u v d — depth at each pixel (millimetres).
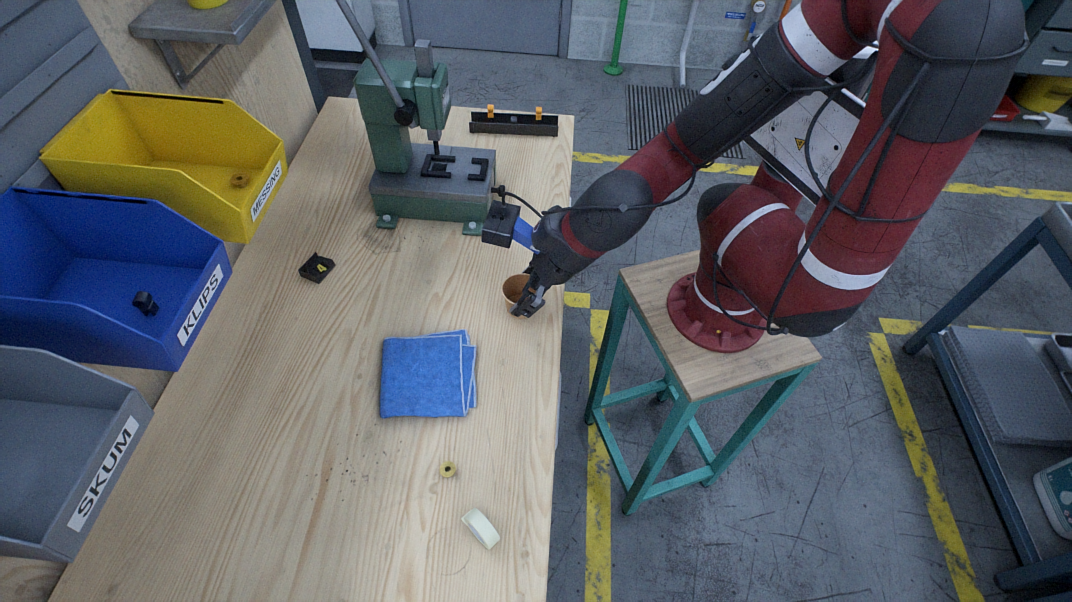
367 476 817
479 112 1358
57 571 741
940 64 451
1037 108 2920
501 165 1279
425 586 730
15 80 623
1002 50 437
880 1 509
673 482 1595
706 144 753
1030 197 2677
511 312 965
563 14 3104
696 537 1630
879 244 601
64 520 471
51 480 536
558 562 1573
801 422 1877
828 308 714
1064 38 2440
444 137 1336
